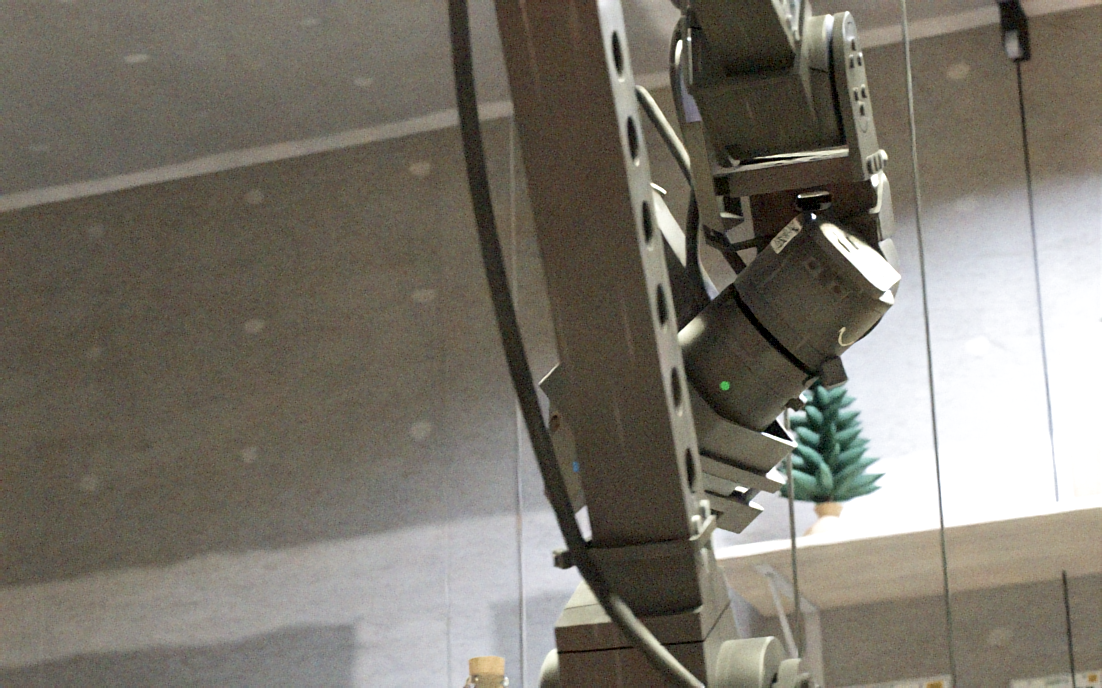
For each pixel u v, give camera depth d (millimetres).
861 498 6313
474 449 6669
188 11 6411
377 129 6964
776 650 1020
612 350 976
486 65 6679
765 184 1367
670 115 6765
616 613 961
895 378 6373
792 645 6079
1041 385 6254
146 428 6985
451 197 6896
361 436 6779
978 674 6104
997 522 5760
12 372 7166
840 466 6108
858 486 6099
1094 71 6438
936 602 6183
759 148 1358
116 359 7075
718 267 6602
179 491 6899
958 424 6290
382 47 6587
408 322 6831
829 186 1404
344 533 6715
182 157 7075
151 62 6624
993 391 6286
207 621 6766
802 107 1328
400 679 6552
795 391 1371
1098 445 5756
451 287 6821
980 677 6100
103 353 7093
